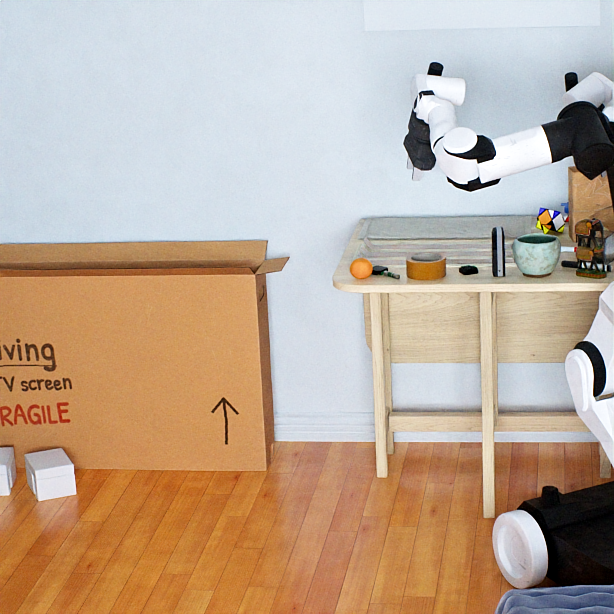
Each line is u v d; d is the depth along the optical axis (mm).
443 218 4820
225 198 5009
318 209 4973
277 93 4891
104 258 5020
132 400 4947
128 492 4840
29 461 4851
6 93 5023
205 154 4979
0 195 5121
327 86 4862
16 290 4905
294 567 4283
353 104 4865
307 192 4963
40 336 4934
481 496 4672
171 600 4128
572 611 3187
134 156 5016
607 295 3869
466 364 5038
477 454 4988
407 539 4415
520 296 4888
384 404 4785
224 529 4545
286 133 4922
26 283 4893
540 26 4713
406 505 4640
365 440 5144
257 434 4915
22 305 4916
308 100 4883
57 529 4597
